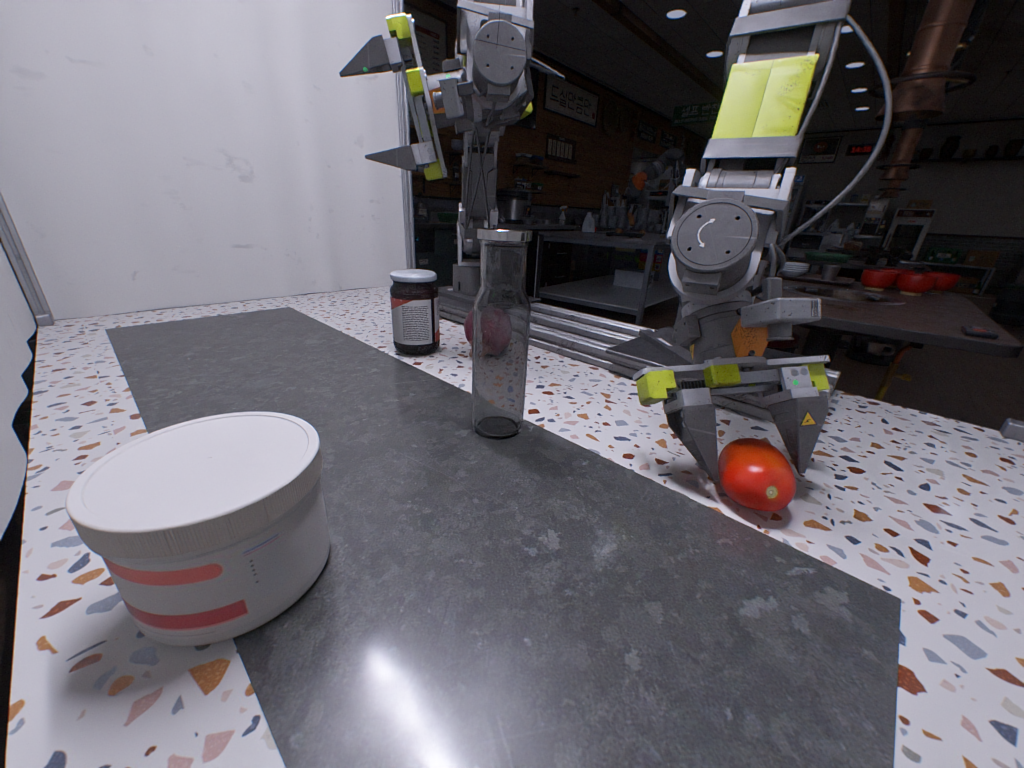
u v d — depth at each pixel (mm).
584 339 626
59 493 300
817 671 202
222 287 865
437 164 520
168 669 191
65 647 199
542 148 5169
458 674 194
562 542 275
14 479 296
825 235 7783
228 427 240
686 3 3471
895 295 1651
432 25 3613
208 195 802
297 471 203
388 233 1099
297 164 900
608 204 6776
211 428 239
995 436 447
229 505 178
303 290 992
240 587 194
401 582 240
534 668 198
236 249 864
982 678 203
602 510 306
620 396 505
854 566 267
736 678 198
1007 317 4665
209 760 161
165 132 733
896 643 218
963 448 419
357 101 941
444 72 479
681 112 5604
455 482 330
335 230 999
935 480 363
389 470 342
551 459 367
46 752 161
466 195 709
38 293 665
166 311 788
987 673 206
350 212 1013
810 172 8138
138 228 748
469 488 324
